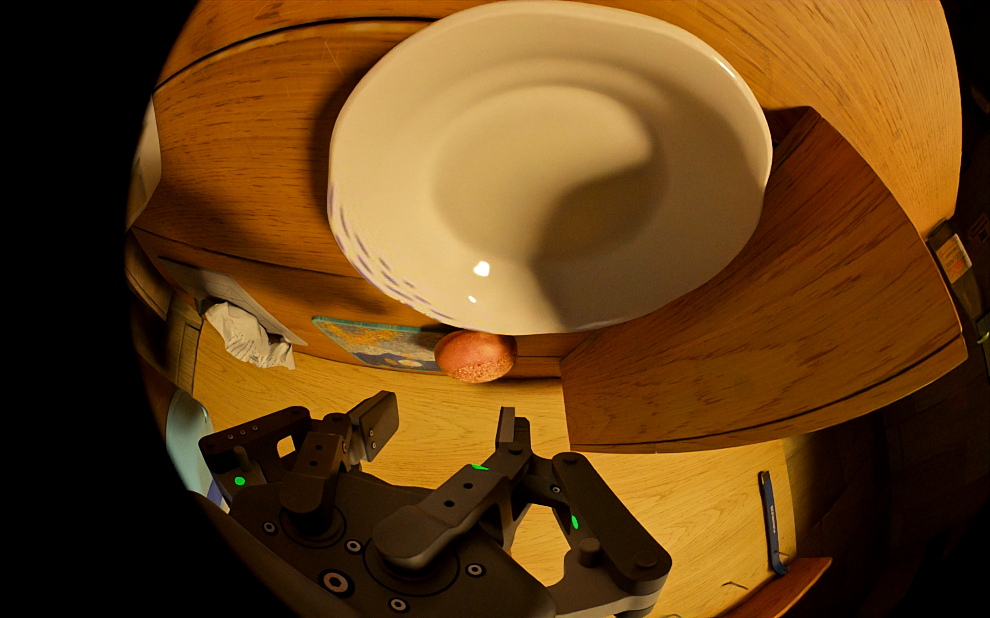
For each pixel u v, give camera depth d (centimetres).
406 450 27.6
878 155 11.1
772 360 9.9
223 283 10.4
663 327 17.0
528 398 39.5
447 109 5.8
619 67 5.2
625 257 13.1
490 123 7.2
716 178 8.3
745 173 7.2
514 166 8.6
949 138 8.9
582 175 9.4
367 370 31.3
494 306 12.9
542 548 25.6
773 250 10.6
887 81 6.9
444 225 10.2
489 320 12.8
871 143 10.3
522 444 8.7
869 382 5.8
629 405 19.1
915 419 57.3
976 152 36.1
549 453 35.5
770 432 9.0
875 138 10.0
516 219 10.6
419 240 9.4
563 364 32.9
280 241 9.9
